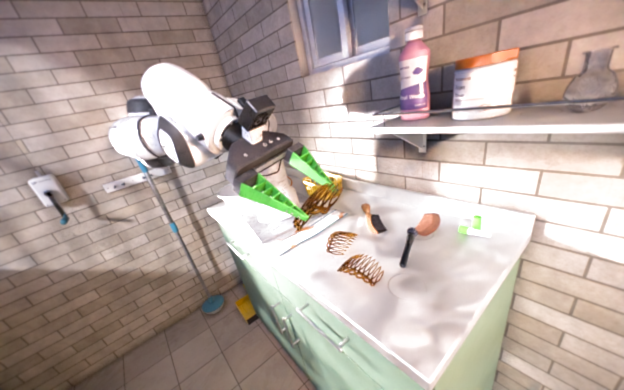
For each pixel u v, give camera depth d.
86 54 1.184
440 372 0.394
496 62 0.443
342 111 0.947
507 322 0.783
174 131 0.424
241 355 1.425
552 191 0.563
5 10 1.014
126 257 1.478
